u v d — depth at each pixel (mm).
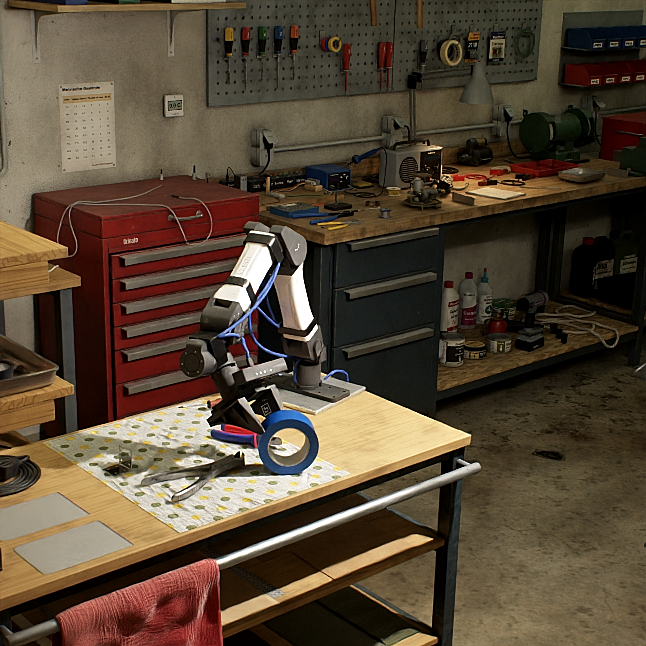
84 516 2156
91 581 2015
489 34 5280
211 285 4034
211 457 2411
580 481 4341
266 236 2455
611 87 5962
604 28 5718
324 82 4736
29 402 1837
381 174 4753
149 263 3848
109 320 3823
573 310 5679
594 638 3360
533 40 5450
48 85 3985
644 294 5433
